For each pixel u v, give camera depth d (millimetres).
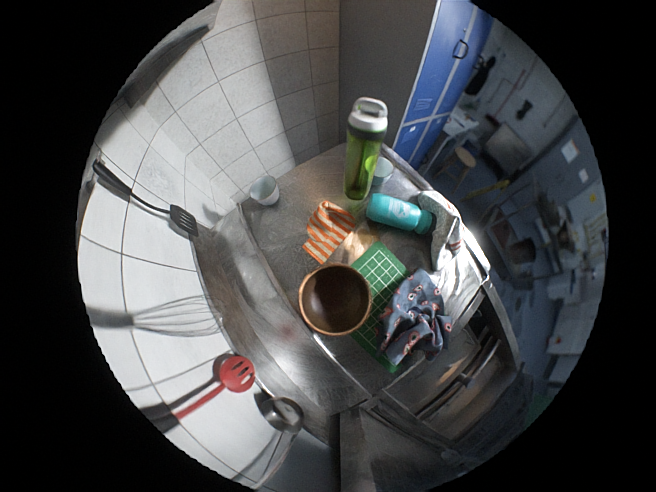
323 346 305
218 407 84
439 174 1473
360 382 279
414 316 330
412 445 153
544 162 699
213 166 543
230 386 119
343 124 809
